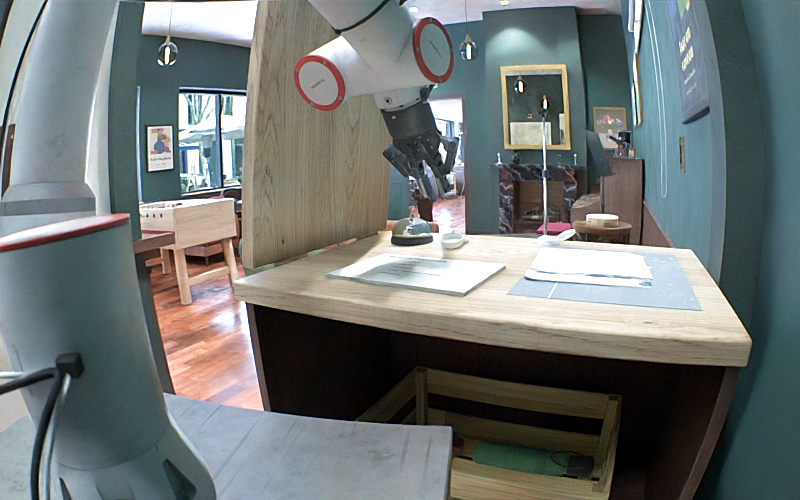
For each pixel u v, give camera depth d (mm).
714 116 498
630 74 4497
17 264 150
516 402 832
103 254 194
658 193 2030
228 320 3322
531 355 863
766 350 385
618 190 3166
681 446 460
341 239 863
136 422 209
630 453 773
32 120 236
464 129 6150
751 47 388
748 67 401
